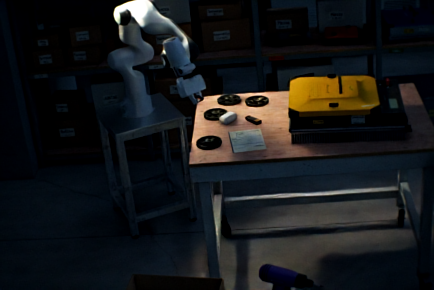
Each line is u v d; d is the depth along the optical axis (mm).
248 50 5008
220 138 3650
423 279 3713
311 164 3470
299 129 3519
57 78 6254
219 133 3731
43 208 4890
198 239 4430
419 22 4851
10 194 5087
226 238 4412
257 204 4344
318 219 4489
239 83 6345
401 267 4002
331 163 3463
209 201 3588
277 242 4327
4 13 4811
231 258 4236
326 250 4212
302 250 4236
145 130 4250
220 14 4958
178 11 4960
